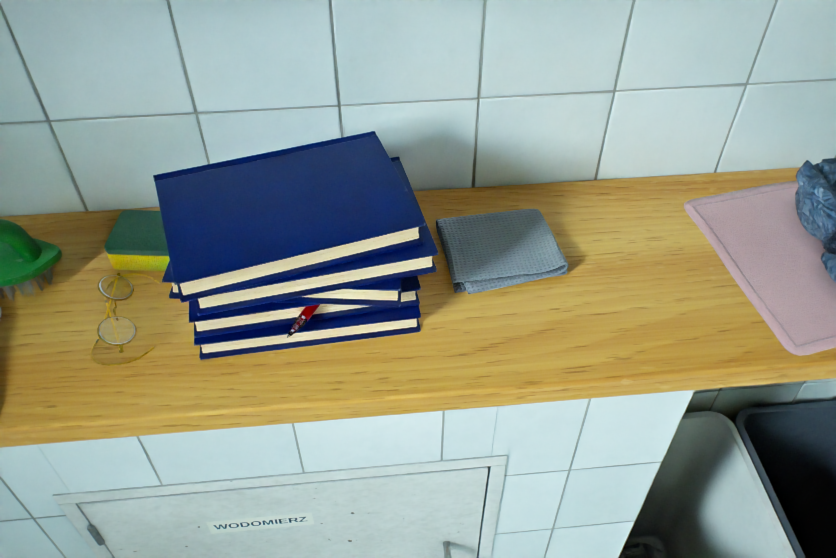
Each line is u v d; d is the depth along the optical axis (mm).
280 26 728
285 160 704
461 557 983
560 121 842
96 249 817
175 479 780
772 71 822
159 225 797
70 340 726
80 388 686
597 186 896
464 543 953
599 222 850
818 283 782
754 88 836
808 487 1485
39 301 762
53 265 796
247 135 814
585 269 797
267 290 650
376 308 716
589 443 812
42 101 760
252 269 624
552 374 699
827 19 783
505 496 882
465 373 699
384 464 801
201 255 613
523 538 971
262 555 920
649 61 797
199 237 628
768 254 812
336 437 753
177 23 715
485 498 882
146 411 669
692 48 791
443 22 742
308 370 701
